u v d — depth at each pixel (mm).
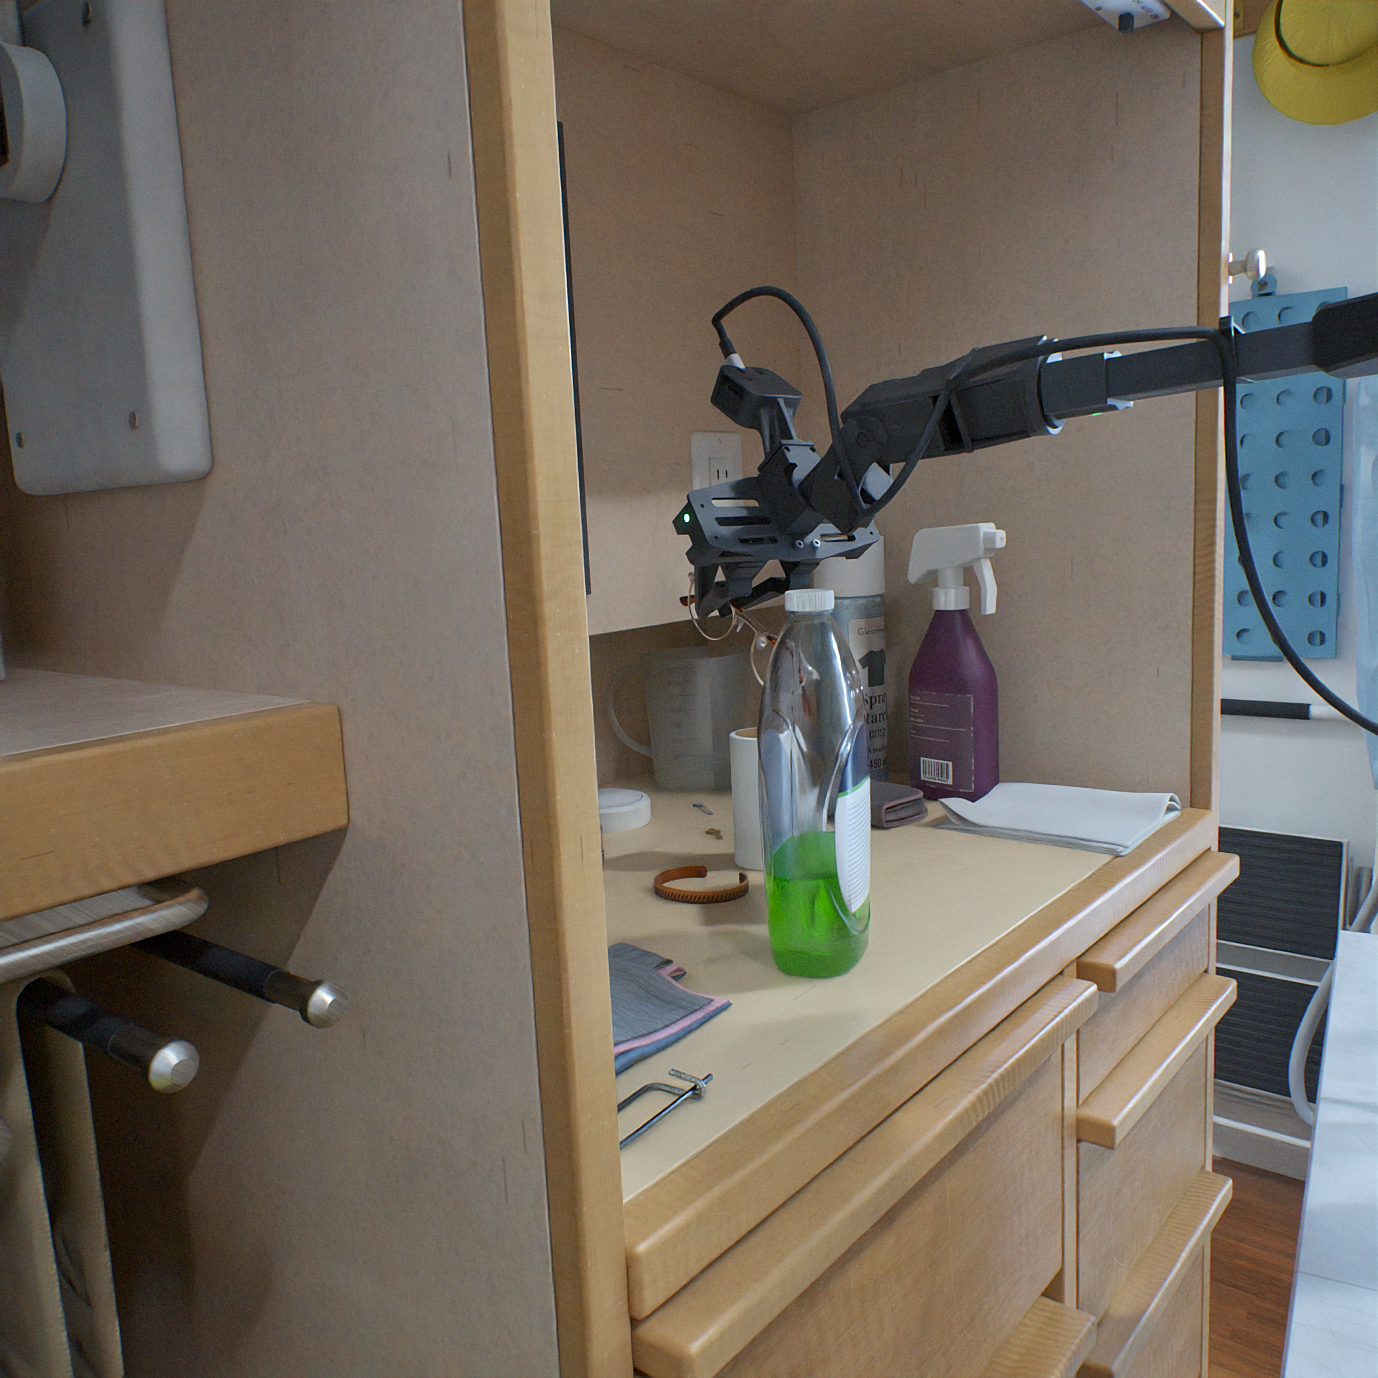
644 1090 551
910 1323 616
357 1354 527
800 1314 532
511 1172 437
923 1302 626
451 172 381
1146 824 932
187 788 415
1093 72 964
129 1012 625
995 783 1044
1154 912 852
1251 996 1978
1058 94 984
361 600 444
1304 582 1895
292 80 425
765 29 931
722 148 1065
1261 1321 1697
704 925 772
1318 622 1892
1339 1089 591
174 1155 616
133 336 474
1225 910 2002
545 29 371
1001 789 1033
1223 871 942
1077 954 759
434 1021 454
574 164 925
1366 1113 568
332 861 482
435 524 411
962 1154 653
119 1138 657
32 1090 481
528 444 377
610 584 984
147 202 463
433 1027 455
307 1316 551
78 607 594
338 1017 419
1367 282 1798
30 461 550
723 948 730
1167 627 991
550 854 398
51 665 624
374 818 459
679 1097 531
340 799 464
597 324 955
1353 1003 687
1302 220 1840
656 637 1237
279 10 424
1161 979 911
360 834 467
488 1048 435
